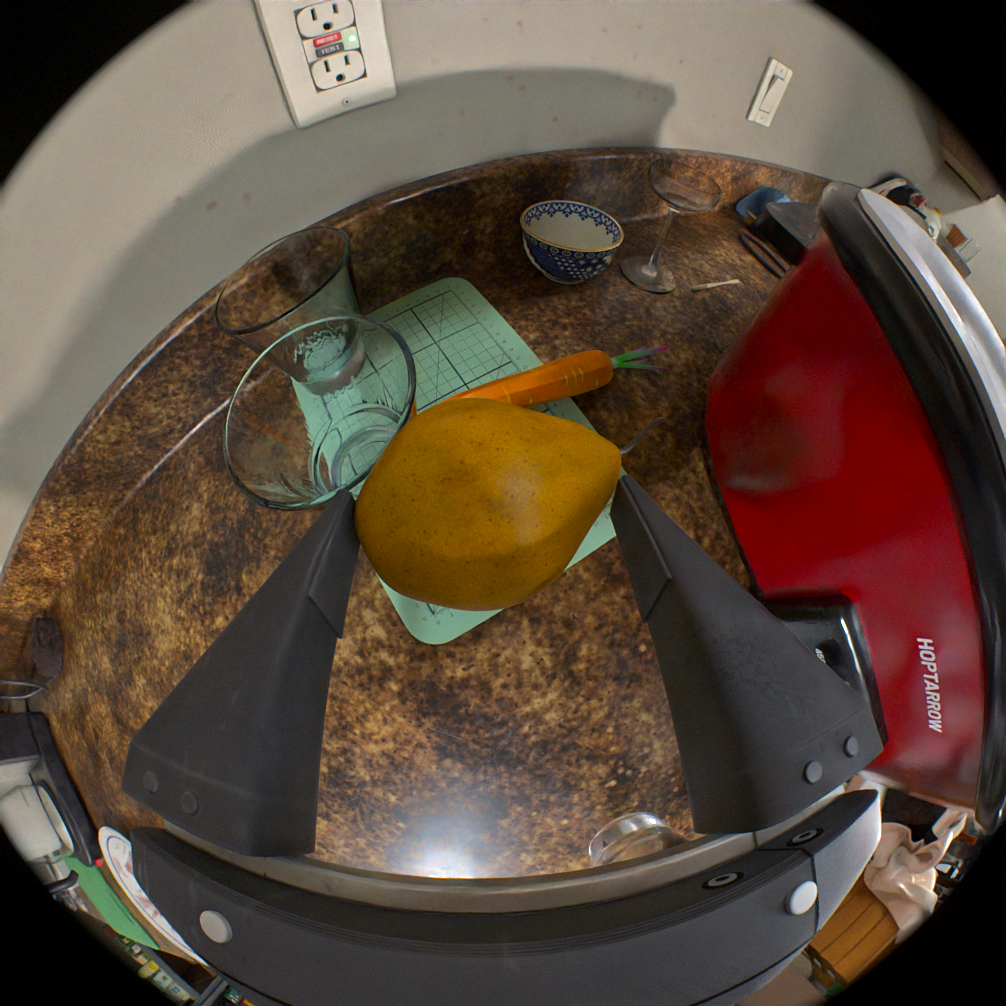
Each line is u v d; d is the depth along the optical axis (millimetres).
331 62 74
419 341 268
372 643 216
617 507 107
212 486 243
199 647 210
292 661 61
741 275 307
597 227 261
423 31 76
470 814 186
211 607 218
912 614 76
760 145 239
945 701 52
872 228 52
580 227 271
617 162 230
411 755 197
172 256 132
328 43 60
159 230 108
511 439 86
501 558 84
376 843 176
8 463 95
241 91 63
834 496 111
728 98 161
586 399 258
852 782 316
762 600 200
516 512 83
